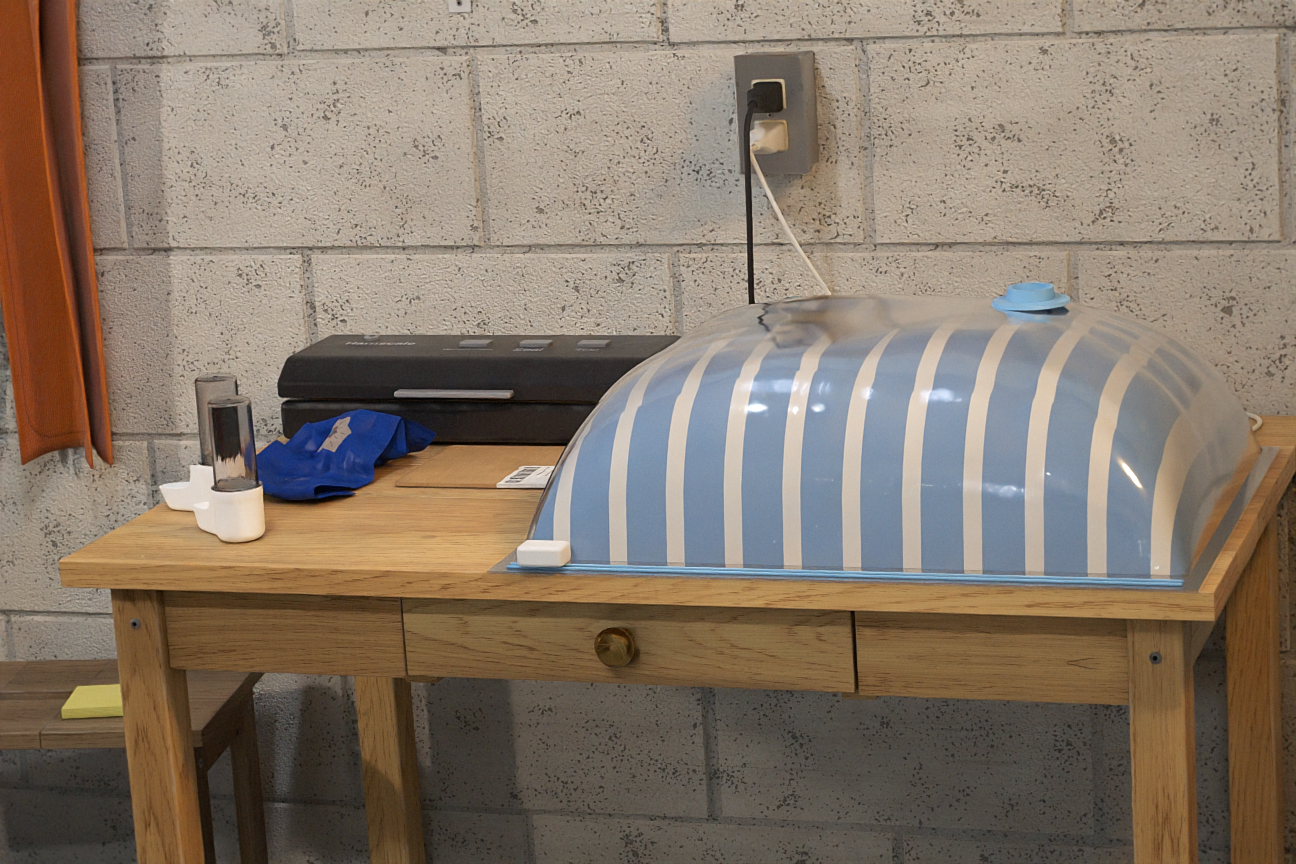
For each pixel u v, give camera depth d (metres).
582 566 2.728
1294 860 3.230
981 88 3.144
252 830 3.463
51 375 3.503
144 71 3.414
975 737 3.300
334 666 2.857
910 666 2.691
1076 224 3.146
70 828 3.656
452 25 3.297
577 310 3.327
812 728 3.353
